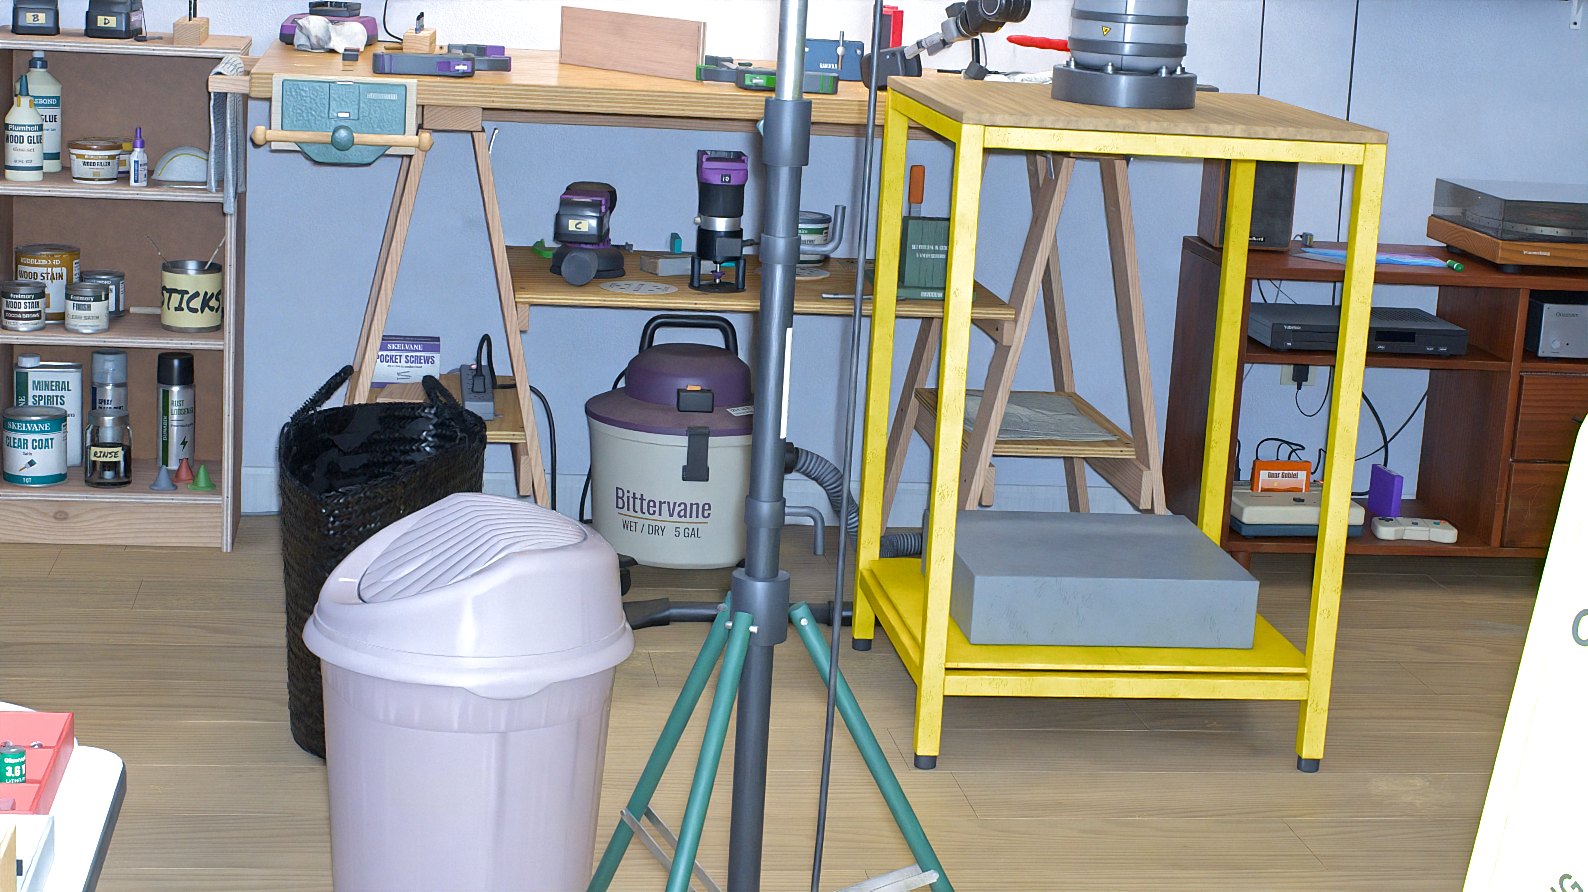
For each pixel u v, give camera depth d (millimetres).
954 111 3413
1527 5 4860
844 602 4206
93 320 4341
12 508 4397
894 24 4333
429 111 3886
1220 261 4577
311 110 3768
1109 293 4864
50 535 4416
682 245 4729
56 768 1435
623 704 3754
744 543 4332
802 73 2265
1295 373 4930
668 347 4367
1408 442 5015
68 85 4487
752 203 4730
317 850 3133
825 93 4002
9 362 4528
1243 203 4006
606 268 4170
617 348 4752
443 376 4518
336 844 2788
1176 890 3169
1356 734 3813
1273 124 3457
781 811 3360
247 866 3070
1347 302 3494
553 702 2697
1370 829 3419
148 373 4614
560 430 4770
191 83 4516
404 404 3791
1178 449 4794
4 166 4407
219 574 4299
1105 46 3592
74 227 4540
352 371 3500
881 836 3293
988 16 3917
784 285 2295
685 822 2281
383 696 2674
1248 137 3419
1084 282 4853
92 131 4509
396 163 4623
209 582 4248
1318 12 4805
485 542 2720
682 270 4254
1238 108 3696
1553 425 4586
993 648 3614
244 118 4457
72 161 4312
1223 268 4043
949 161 4766
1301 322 4530
